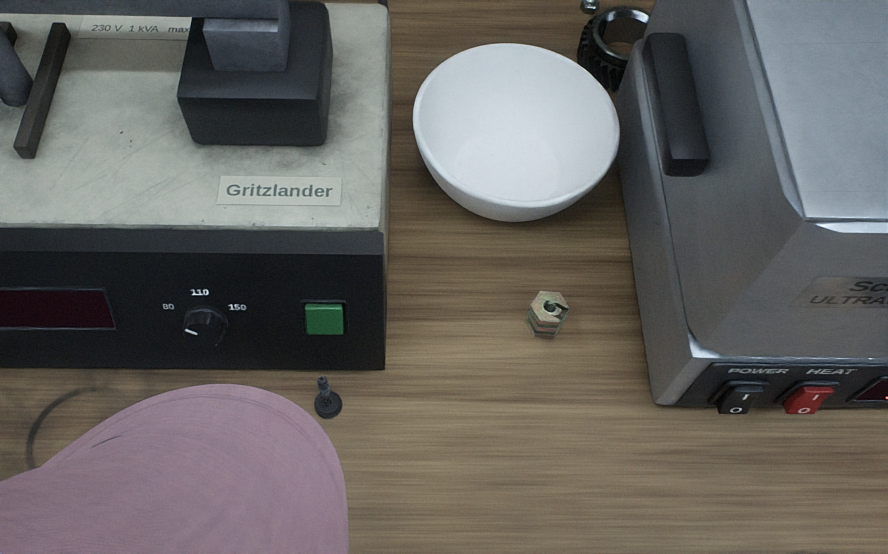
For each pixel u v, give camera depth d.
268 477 0.178
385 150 0.482
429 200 0.577
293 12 0.465
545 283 0.546
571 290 0.544
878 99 0.334
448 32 0.660
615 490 0.478
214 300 0.462
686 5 0.435
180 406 0.210
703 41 0.409
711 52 0.397
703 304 0.405
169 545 0.092
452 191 0.514
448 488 0.476
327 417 0.491
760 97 0.342
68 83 0.492
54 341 0.481
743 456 0.491
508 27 0.665
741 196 0.359
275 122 0.450
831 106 0.331
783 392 0.462
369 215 0.451
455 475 0.480
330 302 0.461
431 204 0.576
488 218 0.571
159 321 0.472
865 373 0.436
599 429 0.497
